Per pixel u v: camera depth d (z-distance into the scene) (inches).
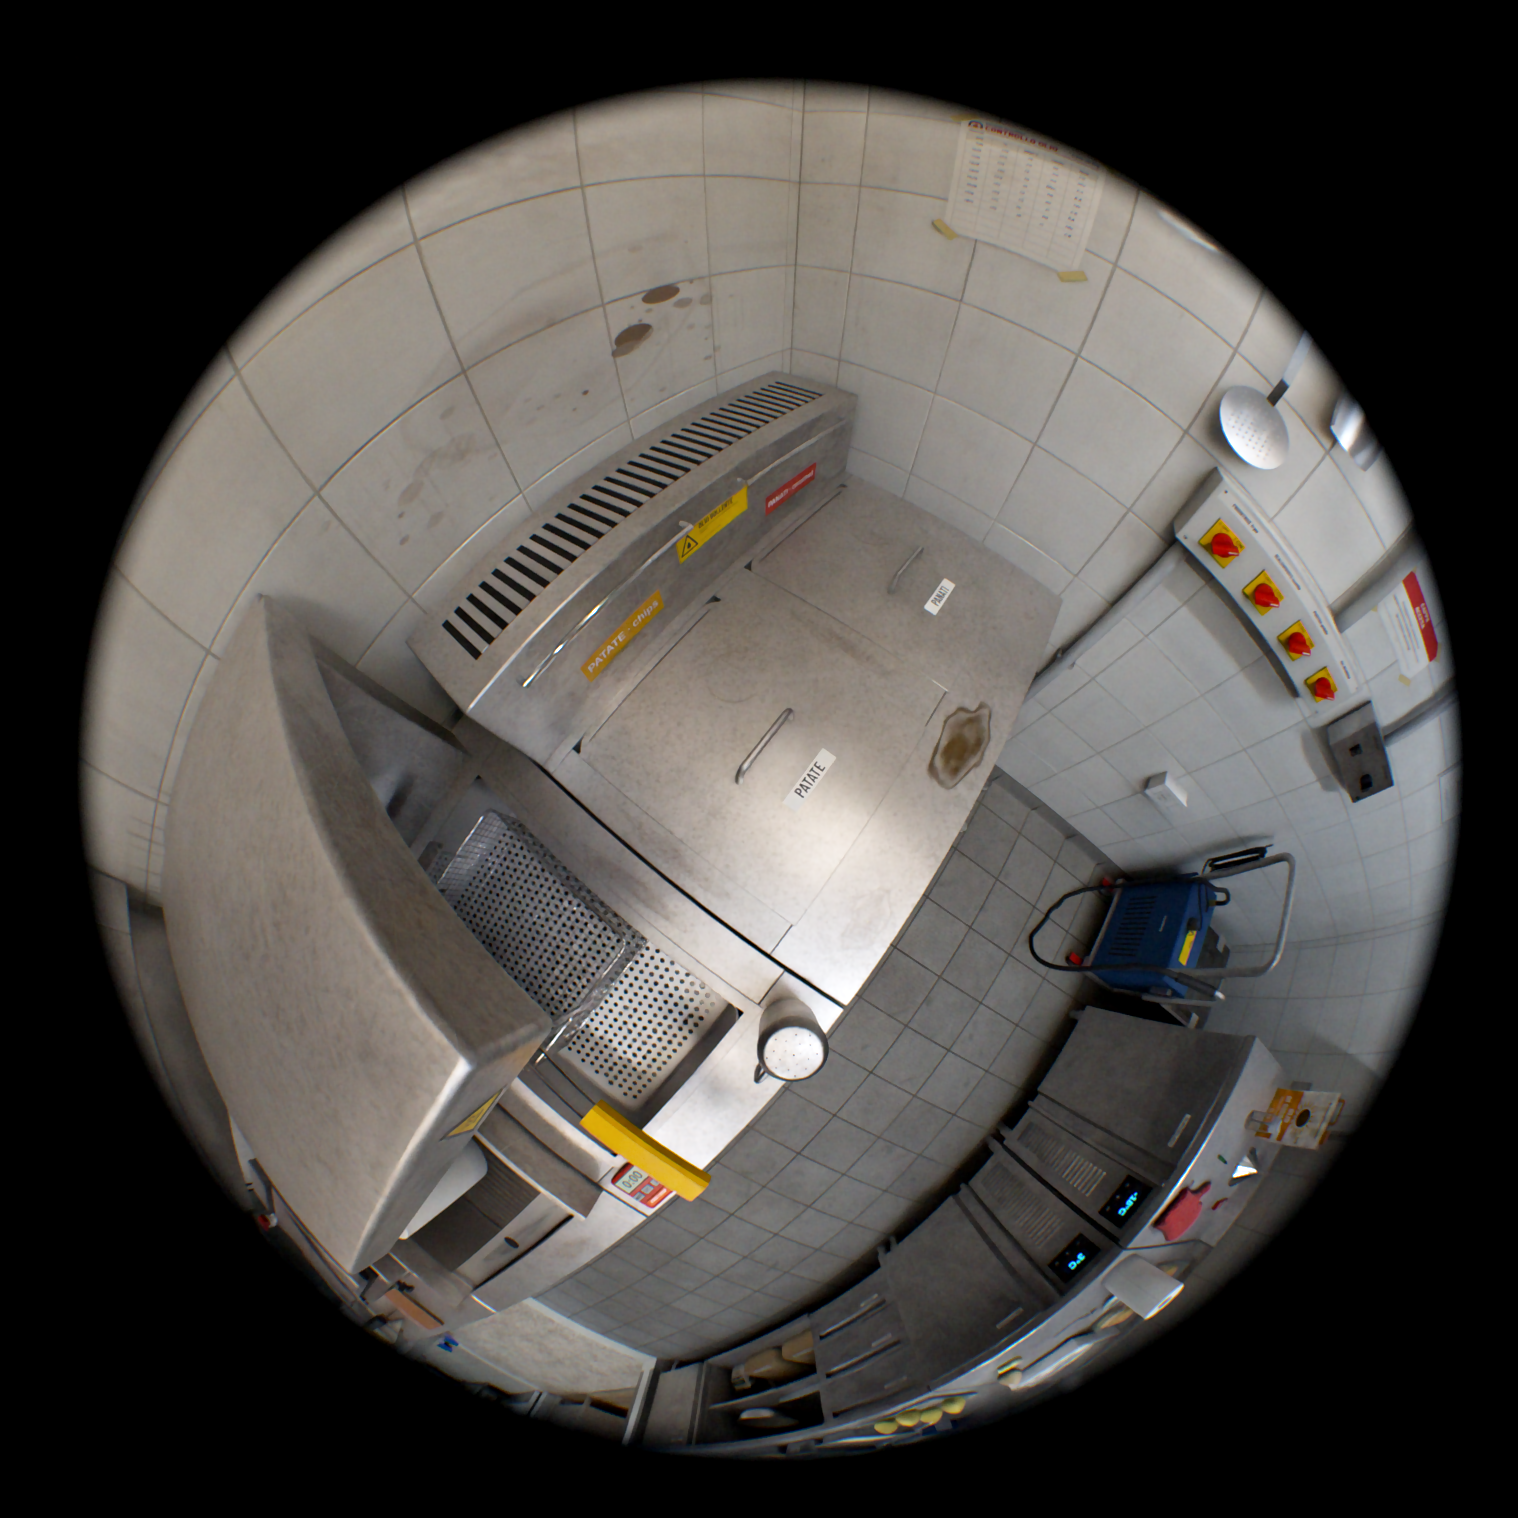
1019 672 23.38
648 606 20.86
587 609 17.13
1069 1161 25.49
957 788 21.16
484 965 5.48
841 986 18.28
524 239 4.93
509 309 8.00
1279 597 10.92
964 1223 28.17
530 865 24.16
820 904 19.43
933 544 26.22
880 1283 26.49
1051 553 25.93
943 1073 45.98
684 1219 37.97
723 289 14.41
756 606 24.23
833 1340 18.20
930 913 52.80
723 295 14.86
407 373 7.00
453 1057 3.38
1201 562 14.86
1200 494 12.42
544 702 18.36
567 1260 11.72
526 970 21.96
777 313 18.72
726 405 20.58
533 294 8.09
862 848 20.23
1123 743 34.68
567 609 16.05
